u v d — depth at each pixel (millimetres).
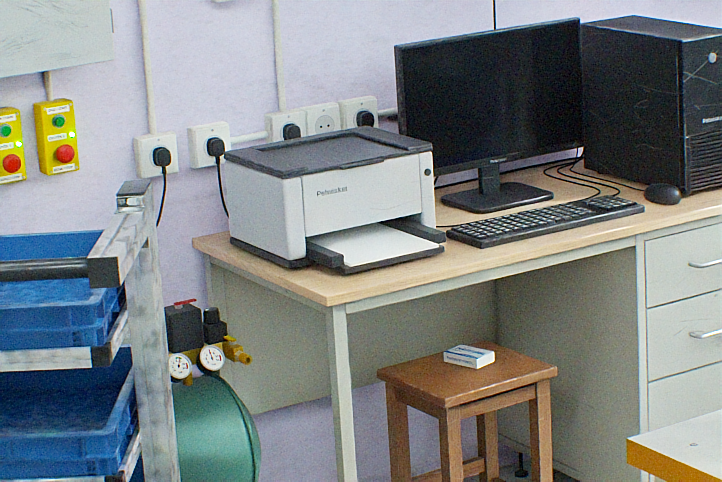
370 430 4556
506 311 4593
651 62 4269
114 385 2953
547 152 4389
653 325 4168
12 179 3908
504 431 4700
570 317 4365
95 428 2774
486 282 4601
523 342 4553
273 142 4104
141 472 2989
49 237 2894
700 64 4202
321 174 3873
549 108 4367
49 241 2896
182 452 3852
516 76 4302
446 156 4245
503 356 4185
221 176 4217
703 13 4847
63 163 3961
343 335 3754
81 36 3826
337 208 3908
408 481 4205
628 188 4384
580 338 4345
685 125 4213
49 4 3777
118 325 2613
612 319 4225
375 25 4348
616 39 4364
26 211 3992
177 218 4181
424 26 4417
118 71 4040
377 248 3908
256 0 4178
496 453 4329
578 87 4399
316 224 3889
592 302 4279
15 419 2832
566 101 4389
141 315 2692
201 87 4150
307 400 4400
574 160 4696
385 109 4392
